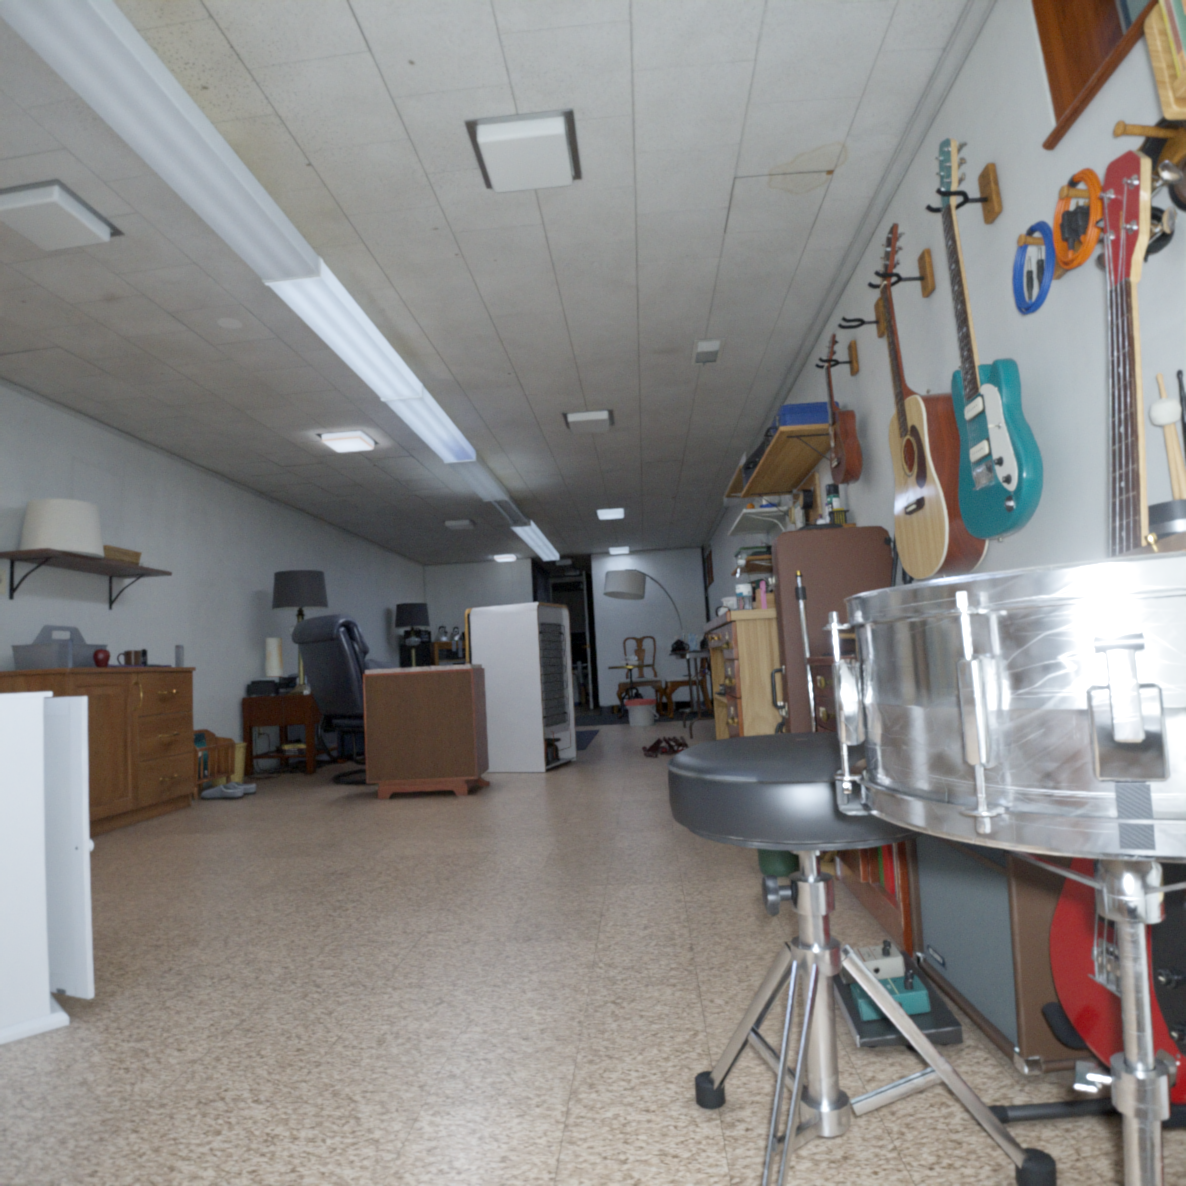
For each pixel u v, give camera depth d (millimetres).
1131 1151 481
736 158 2172
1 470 3313
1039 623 398
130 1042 1327
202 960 1740
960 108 1800
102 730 3332
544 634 4956
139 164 2010
